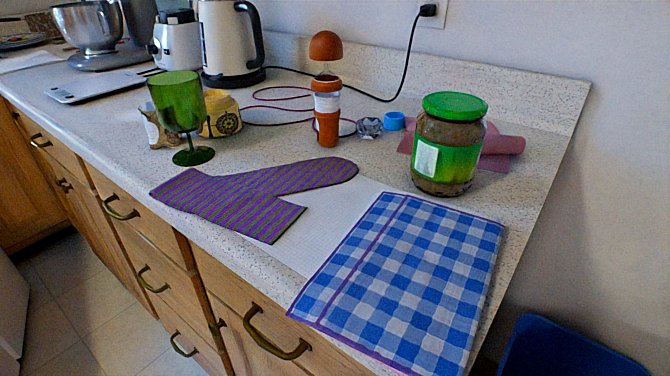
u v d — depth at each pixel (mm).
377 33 848
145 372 1185
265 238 419
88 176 871
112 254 1171
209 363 958
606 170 672
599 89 620
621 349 818
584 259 780
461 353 285
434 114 435
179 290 772
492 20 680
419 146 471
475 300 330
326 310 324
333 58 527
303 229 438
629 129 618
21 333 1254
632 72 579
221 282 558
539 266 860
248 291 500
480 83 731
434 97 464
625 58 576
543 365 929
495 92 720
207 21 836
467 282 350
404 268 366
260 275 381
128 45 1235
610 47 583
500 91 713
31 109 813
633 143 624
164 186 500
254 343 601
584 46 606
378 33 847
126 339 1290
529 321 897
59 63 1187
